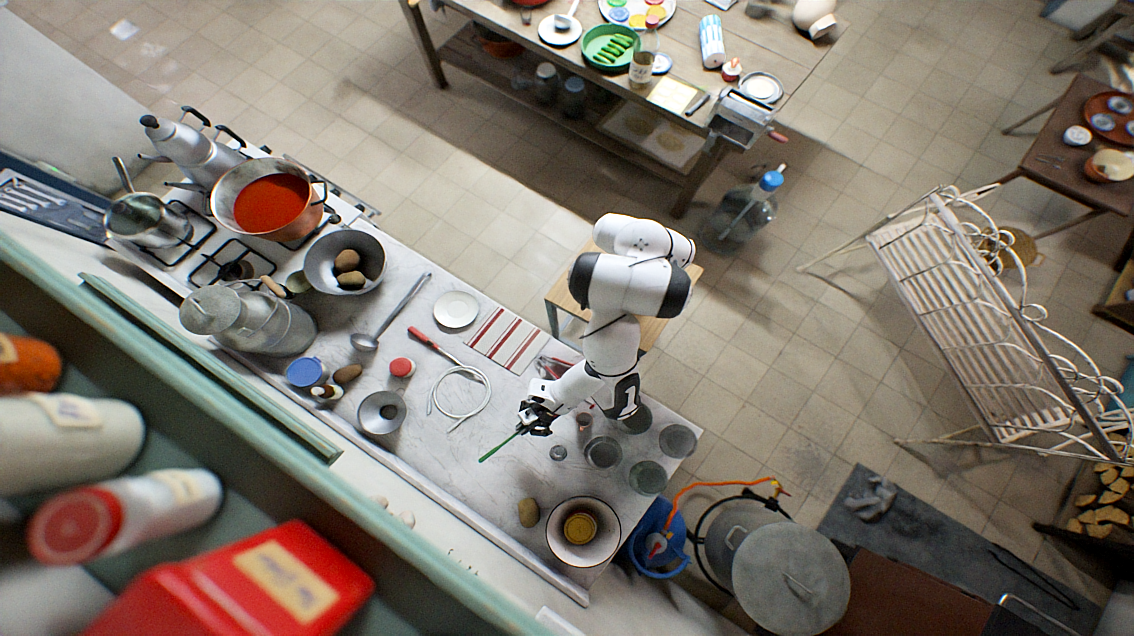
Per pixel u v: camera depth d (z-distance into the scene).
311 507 0.433
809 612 1.311
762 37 1.662
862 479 1.994
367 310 1.316
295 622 0.312
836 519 1.950
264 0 2.738
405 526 0.443
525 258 2.282
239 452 0.447
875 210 2.355
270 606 0.311
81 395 0.462
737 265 2.271
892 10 2.717
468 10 1.709
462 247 2.298
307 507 0.433
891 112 2.519
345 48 2.640
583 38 1.604
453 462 1.202
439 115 2.514
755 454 2.025
